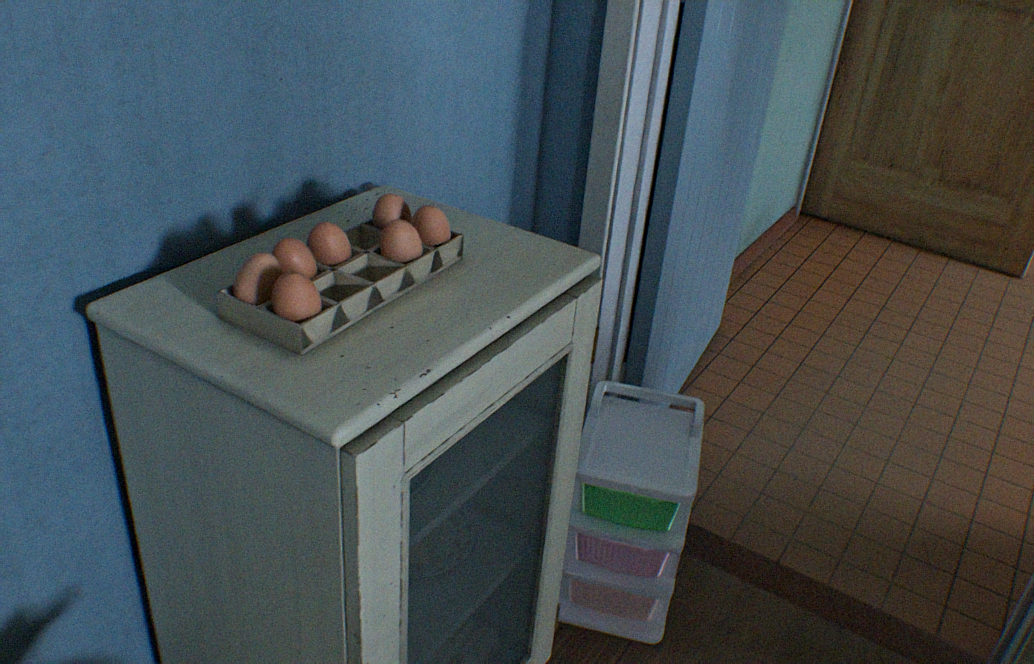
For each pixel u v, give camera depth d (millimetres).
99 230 865
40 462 897
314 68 1033
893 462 2046
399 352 798
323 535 774
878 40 2996
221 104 938
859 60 3047
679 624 1588
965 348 2539
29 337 840
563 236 1586
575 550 1538
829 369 2391
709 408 2193
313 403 722
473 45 1279
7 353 826
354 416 711
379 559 791
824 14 2780
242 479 816
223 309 818
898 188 3121
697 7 1439
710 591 1662
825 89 3094
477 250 997
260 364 767
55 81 778
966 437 2152
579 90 1454
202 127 927
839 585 1695
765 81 2095
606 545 1495
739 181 2160
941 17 2847
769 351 2455
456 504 902
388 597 830
